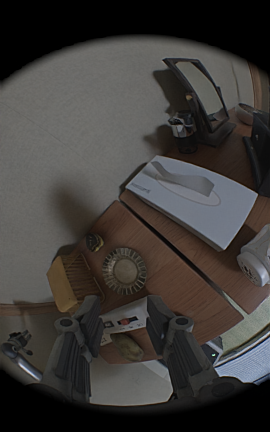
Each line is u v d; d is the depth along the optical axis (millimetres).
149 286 205
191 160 249
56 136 130
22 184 146
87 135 164
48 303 486
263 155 125
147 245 235
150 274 213
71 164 191
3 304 220
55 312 503
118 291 214
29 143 105
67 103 87
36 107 58
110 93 106
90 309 66
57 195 217
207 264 173
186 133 190
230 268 152
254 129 117
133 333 178
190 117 108
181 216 169
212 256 174
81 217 303
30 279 301
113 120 165
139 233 252
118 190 319
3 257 181
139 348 141
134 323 125
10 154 91
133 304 150
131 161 273
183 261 195
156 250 224
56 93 56
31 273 291
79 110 112
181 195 179
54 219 250
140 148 256
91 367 233
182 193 179
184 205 172
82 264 282
